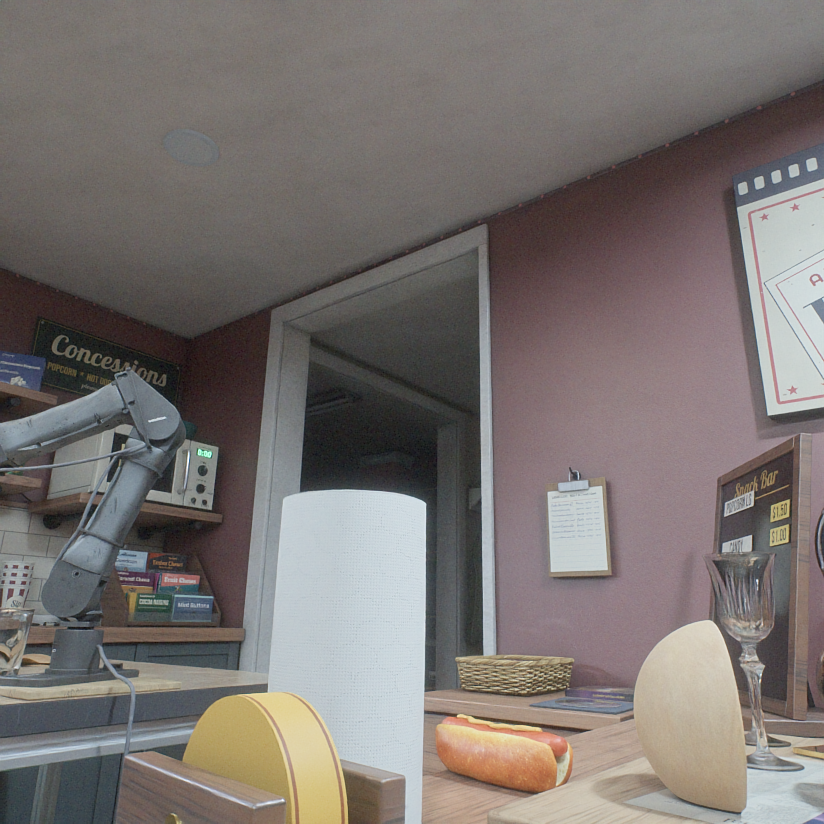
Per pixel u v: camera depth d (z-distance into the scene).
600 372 1.690
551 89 1.563
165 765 0.270
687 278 1.607
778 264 1.446
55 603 0.887
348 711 0.417
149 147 1.781
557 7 1.355
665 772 0.498
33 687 0.795
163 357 2.887
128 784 0.282
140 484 0.957
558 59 1.479
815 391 1.339
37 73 1.544
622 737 0.879
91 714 0.793
